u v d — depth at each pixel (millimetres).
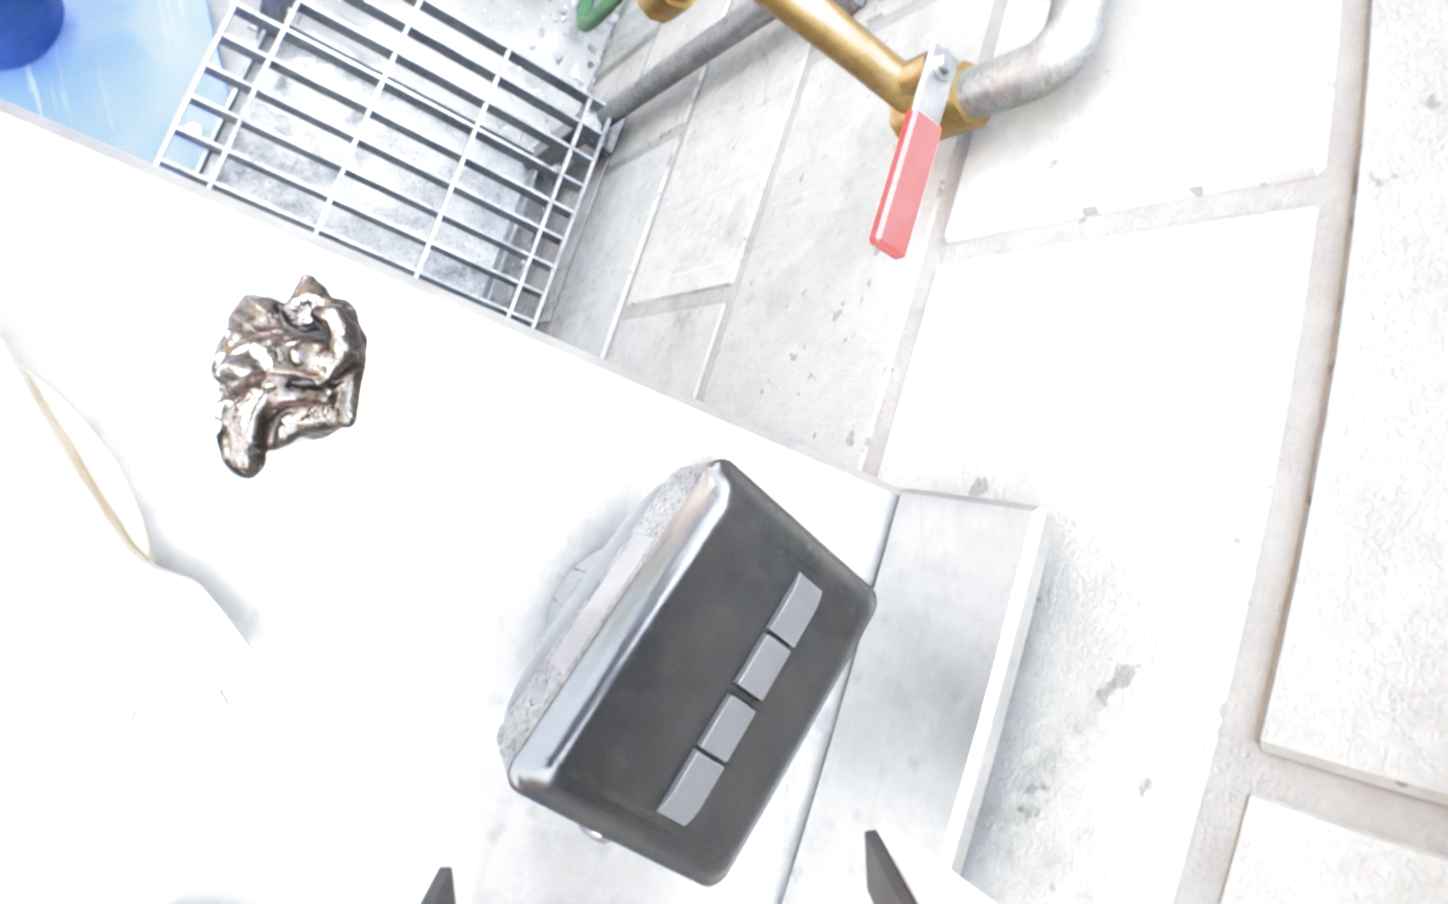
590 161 900
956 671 281
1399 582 216
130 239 189
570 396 255
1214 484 274
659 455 273
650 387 271
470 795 242
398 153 999
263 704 210
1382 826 201
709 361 601
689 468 222
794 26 377
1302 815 218
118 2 832
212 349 201
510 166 1078
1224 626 255
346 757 222
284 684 212
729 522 210
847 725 312
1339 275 262
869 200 501
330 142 954
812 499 310
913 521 321
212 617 187
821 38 381
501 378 243
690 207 723
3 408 161
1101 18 350
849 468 323
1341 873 204
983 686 270
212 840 202
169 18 864
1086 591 299
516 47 1110
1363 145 263
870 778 294
